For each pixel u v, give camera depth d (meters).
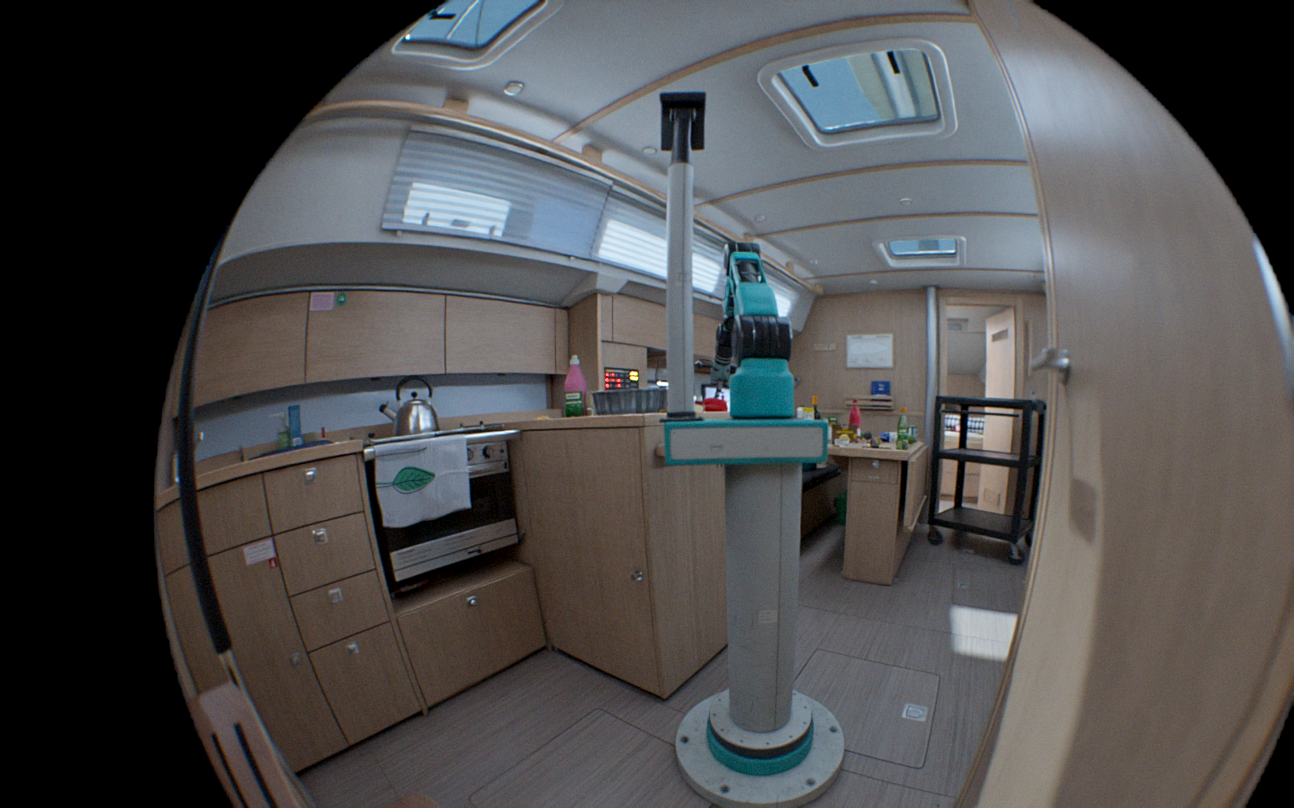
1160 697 0.163
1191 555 0.160
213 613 0.217
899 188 1.485
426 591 1.223
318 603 0.790
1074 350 0.434
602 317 1.898
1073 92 0.186
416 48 0.346
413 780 0.819
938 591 2.092
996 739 0.626
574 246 1.508
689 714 1.184
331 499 0.823
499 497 1.388
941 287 2.886
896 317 3.178
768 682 0.949
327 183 0.583
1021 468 2.261
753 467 0.832
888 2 0.447
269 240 0.506
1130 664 0.219
